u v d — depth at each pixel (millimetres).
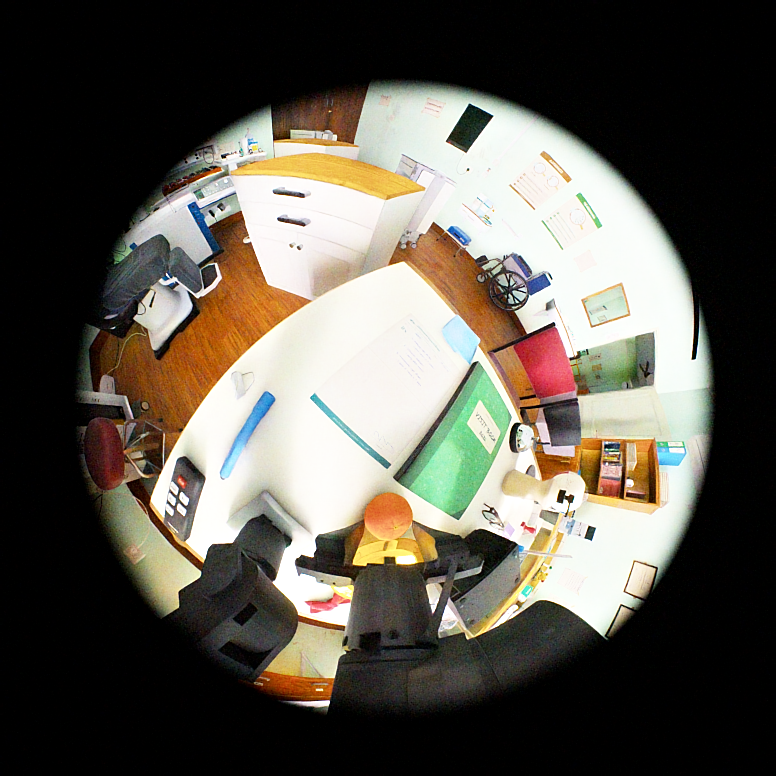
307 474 160
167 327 328
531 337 517
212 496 100
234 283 618
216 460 113
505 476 296
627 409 706
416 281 251
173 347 409
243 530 86
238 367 136
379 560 168
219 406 122
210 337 564
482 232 1179
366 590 53
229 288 603
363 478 185
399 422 209
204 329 537
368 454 191
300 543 128
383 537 137
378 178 238
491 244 1247
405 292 237
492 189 605
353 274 596
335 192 218
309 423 168
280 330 161
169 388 400
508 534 292
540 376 590
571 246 549
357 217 316
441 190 526
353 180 192
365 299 208
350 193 225
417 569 81
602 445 848
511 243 1060
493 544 166
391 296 226
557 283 1000
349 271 587
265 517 117
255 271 684
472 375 252
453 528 231
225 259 548
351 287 202
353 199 247
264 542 86
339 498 170
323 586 132
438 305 262
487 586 109
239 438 121
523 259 1058
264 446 144
